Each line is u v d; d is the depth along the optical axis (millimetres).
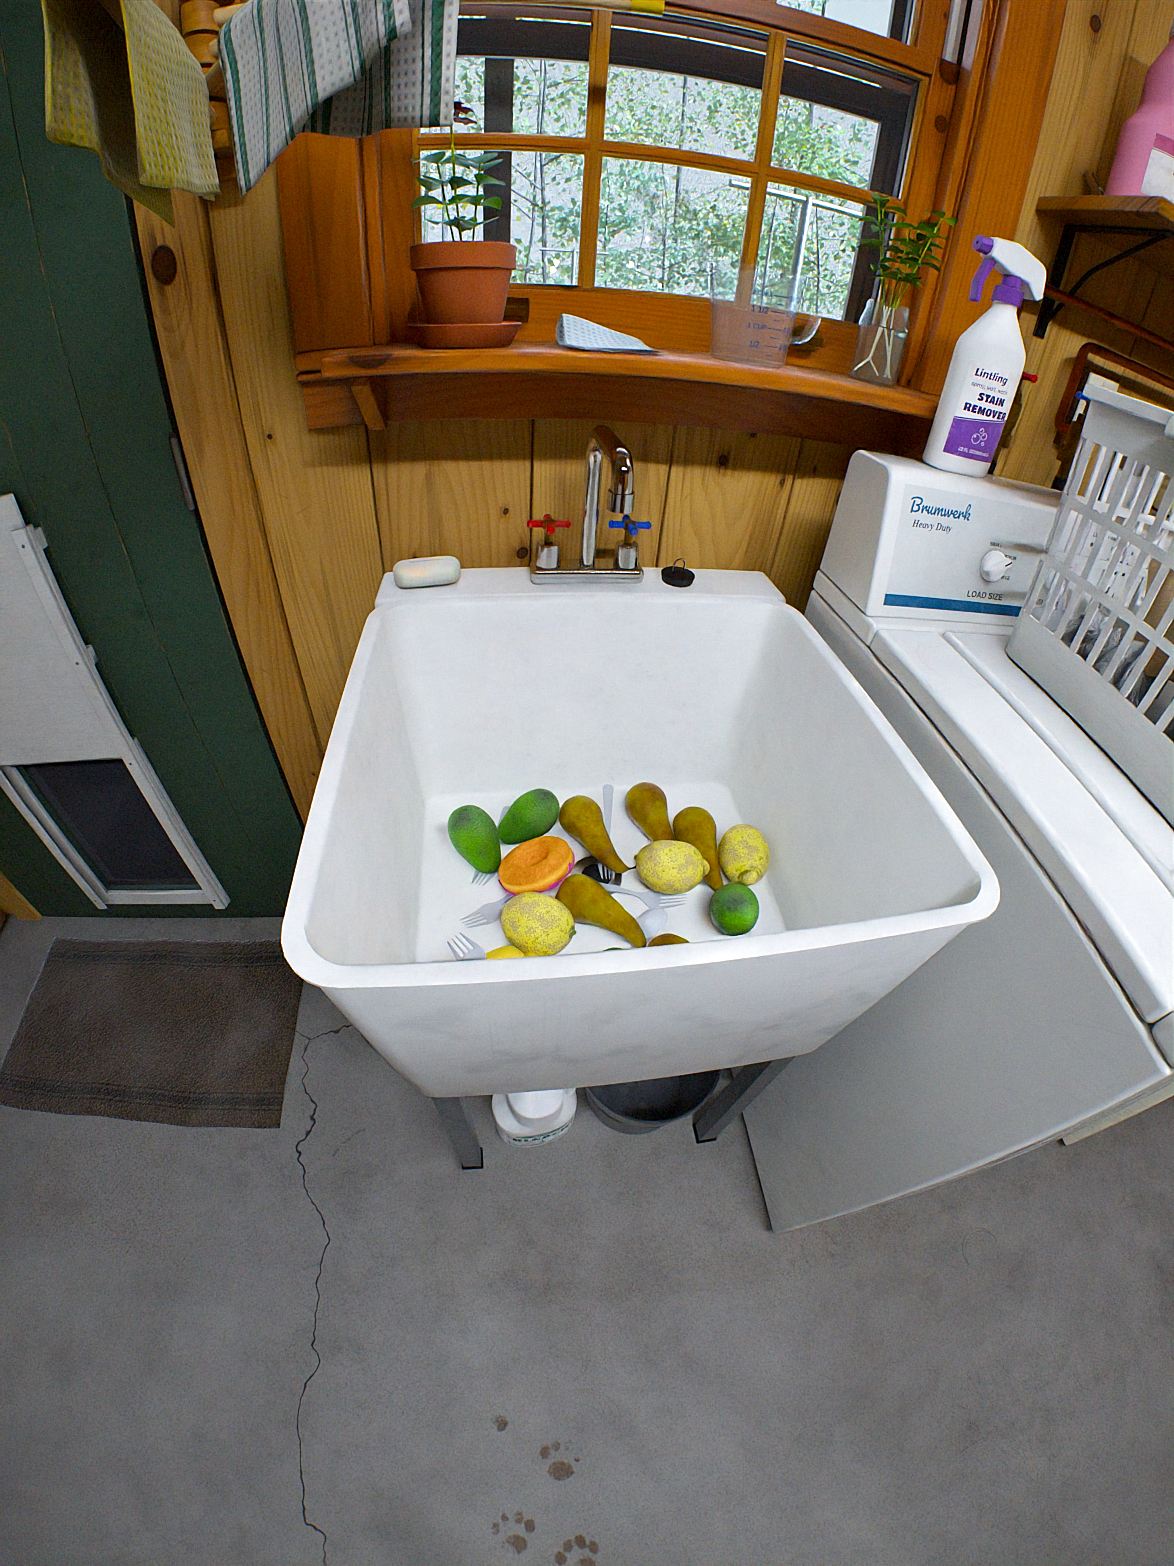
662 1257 857
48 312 461
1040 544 598
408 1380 689
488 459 700
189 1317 704
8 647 720
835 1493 557
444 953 704
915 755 556
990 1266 800
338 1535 500
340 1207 884
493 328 498
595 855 800
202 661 827
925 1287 789
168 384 553
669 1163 980
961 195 486
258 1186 890
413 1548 500
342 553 760
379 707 636
